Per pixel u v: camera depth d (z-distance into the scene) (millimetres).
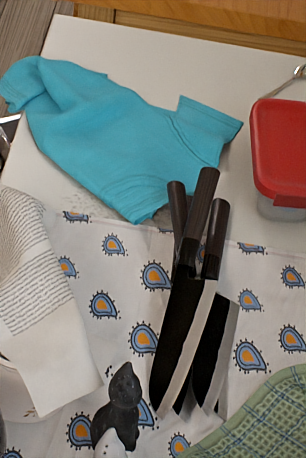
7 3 3006
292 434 1012
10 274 1007
